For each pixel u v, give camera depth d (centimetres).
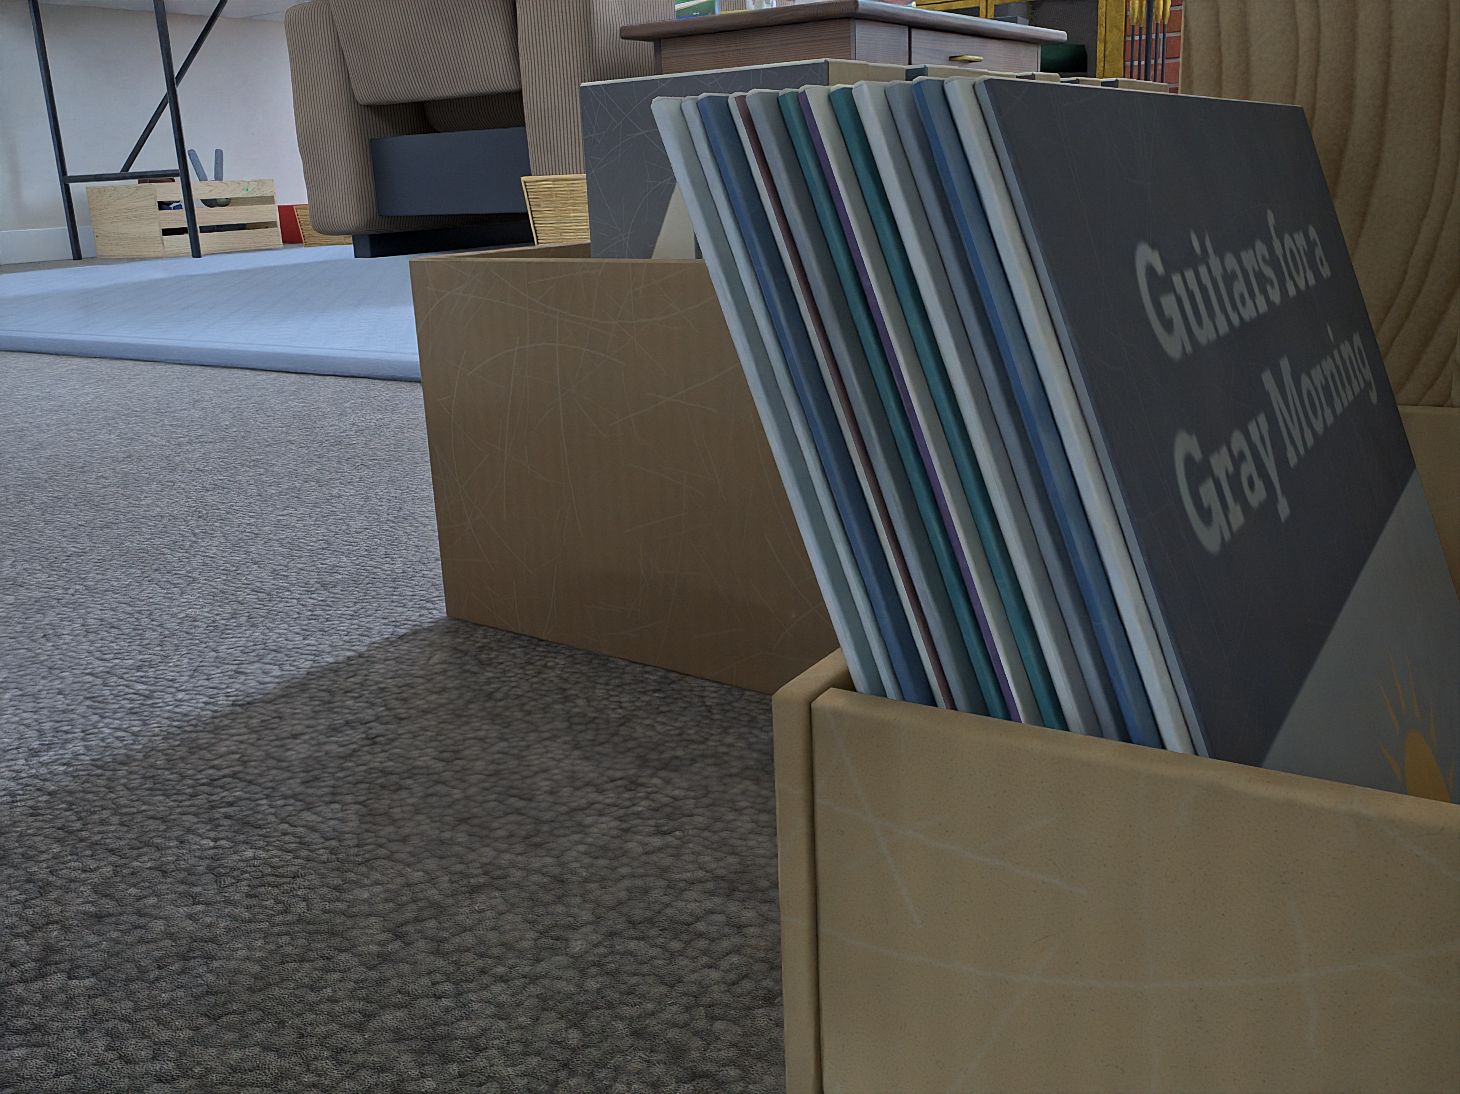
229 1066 26.0
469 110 292.7
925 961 14.5
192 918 31.4
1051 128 14.4
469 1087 25.1
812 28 225.3
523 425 47.0
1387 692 21.0
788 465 15.0
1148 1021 13.2
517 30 259.2
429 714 42.8
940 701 15.0
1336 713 18.1
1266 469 18.3
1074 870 13.2
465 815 35.9
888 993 14.9
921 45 242.4
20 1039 27.1
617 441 44.4
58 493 77.5
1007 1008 14.1
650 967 28.6
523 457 47.4
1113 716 14.0
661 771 38.0
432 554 61.3
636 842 34.0
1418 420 28.6
